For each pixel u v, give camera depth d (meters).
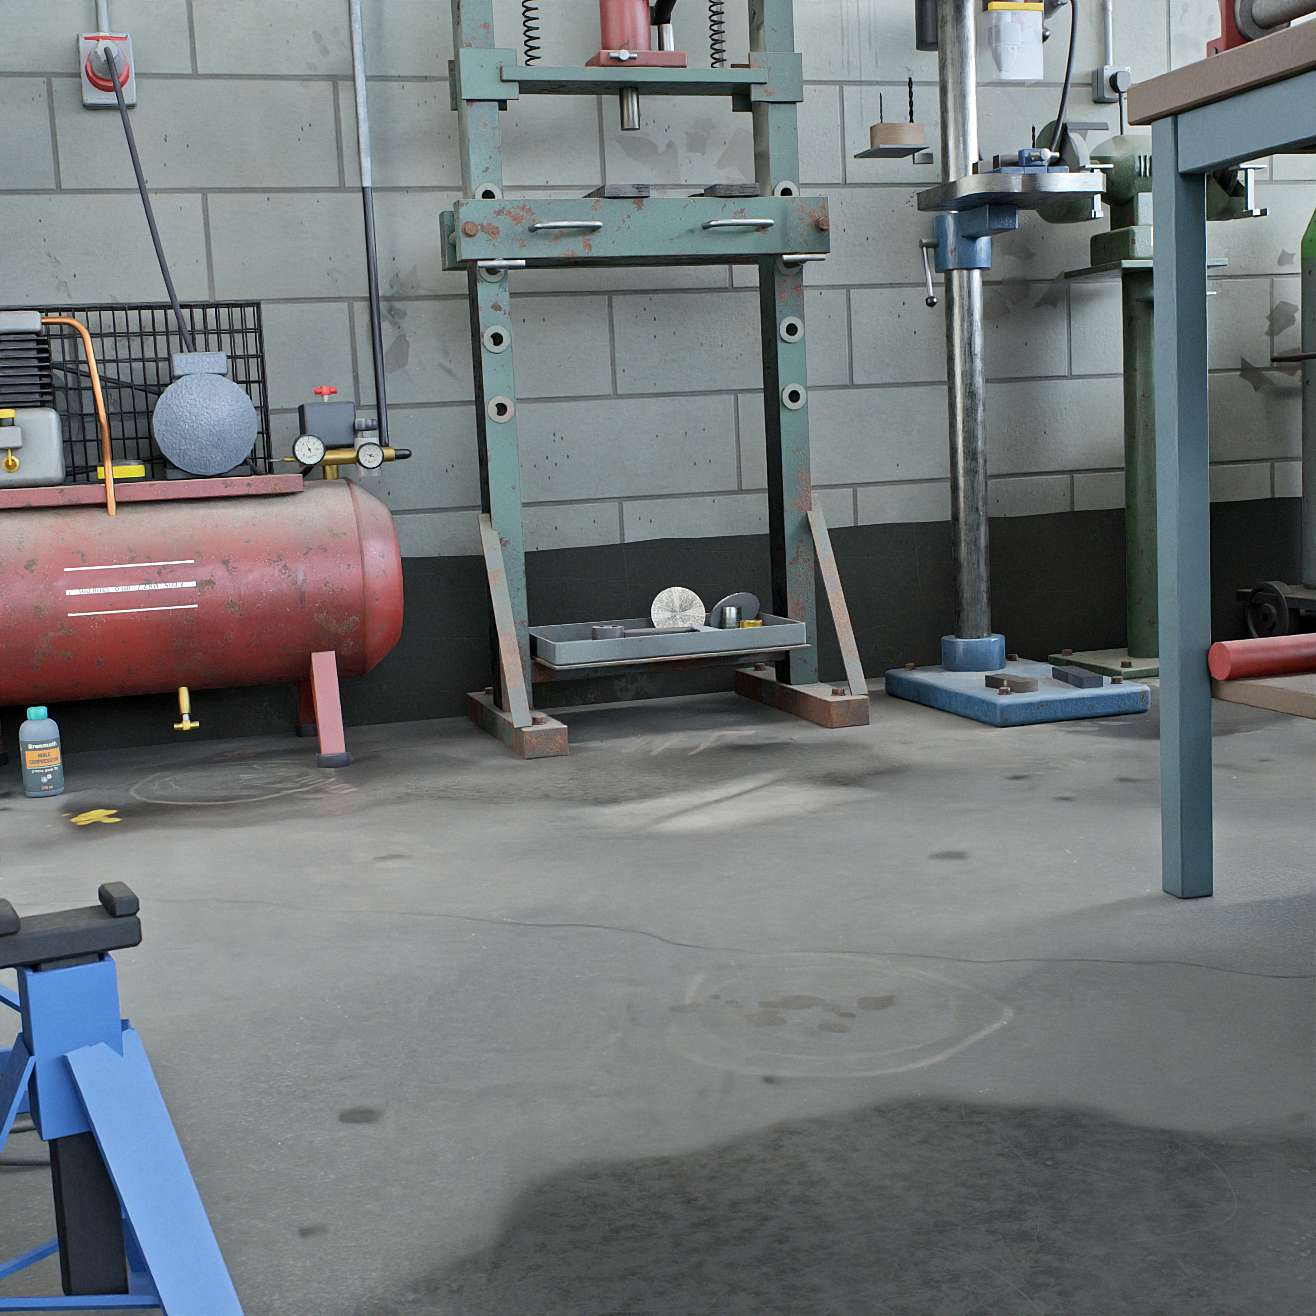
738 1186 1.233
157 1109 0.999
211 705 3.294
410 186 3.303
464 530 3.400
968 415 3.306
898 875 2.061
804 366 3.225
